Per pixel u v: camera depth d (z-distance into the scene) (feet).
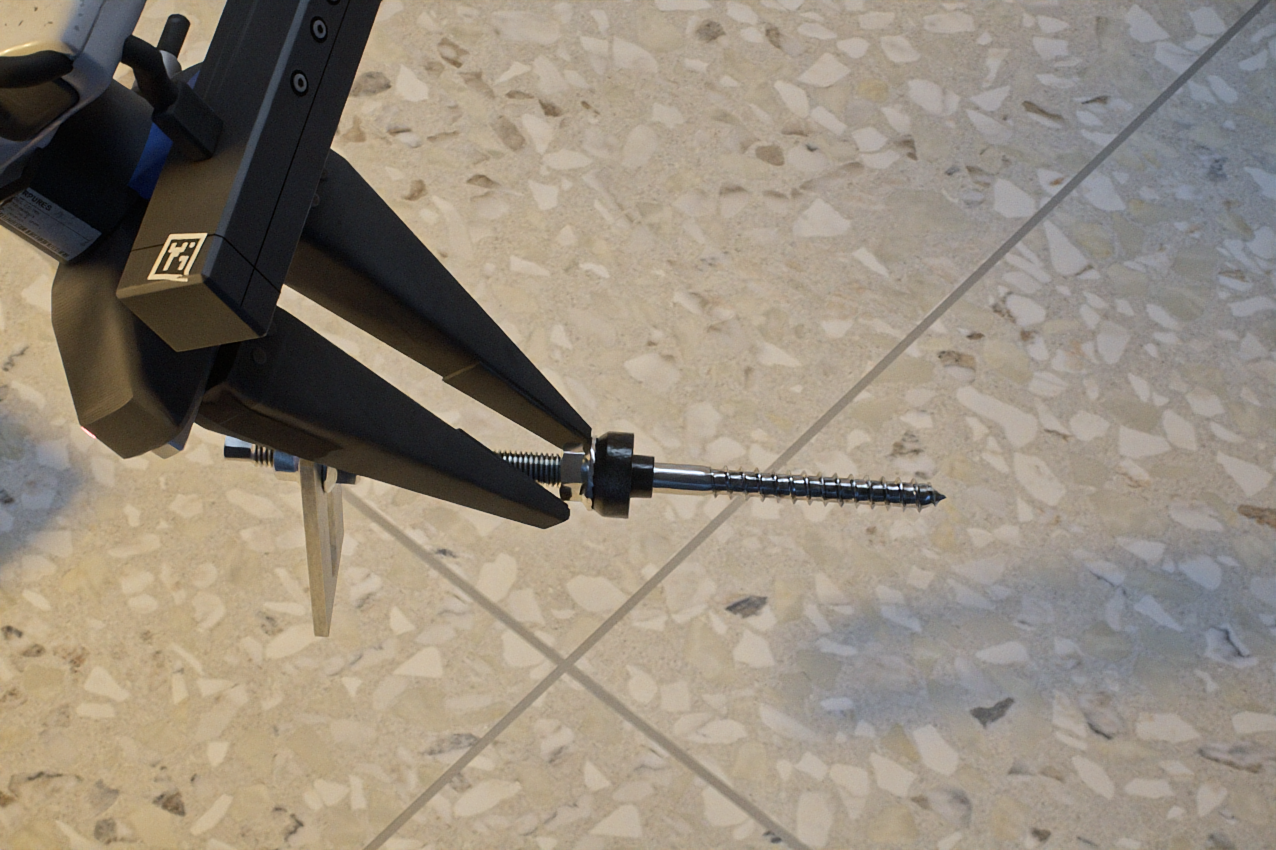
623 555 3.372
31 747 3.286
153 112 2.326
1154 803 3.137
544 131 3.747
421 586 3.369
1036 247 3.579
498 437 3.480
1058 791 3.155
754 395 3.486
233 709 3.295
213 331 2.334
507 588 3.359
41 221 2.491
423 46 3.848
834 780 3.185
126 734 3.286
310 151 2.396
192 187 2.346
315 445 2.635
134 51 2.271
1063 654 3.251
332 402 2.608
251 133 2.344
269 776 3.242
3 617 3.389
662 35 3.826
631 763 3.217
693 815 3.174
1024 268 3.562
